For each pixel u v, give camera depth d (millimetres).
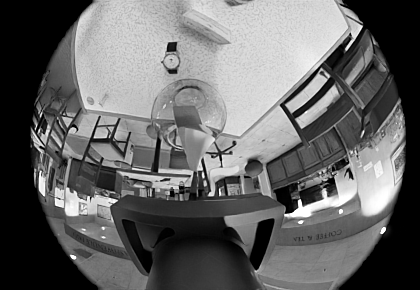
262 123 1726
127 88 243
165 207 50
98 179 2253
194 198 70
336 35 99
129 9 65
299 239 1780
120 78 209
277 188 3004
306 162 2325
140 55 180
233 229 59
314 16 86
